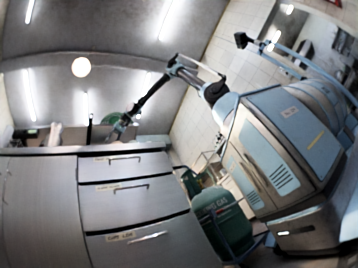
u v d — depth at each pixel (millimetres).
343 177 200
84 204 386
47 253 174
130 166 598
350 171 203
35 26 886
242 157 479
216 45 2664
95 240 314
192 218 523
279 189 323
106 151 591
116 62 2245
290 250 302
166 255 372
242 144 447
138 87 3019
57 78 1890
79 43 1715
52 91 1982
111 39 1992
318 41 2419
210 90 647
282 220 339
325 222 172
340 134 295
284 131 290
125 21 1858
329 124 313
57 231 258
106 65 2187
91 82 2386
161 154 724
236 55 2276
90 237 313
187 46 2765
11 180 234
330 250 133
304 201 244
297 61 2775
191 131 3560
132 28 2019
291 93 418
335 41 1871
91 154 559
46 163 399
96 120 3069
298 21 2497
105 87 2630
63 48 1587
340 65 2004
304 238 235
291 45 3212
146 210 481
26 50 1051
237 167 528
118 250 325
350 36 1261
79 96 2436
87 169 491
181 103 3884
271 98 371
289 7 2030
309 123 303
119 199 468
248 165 457
